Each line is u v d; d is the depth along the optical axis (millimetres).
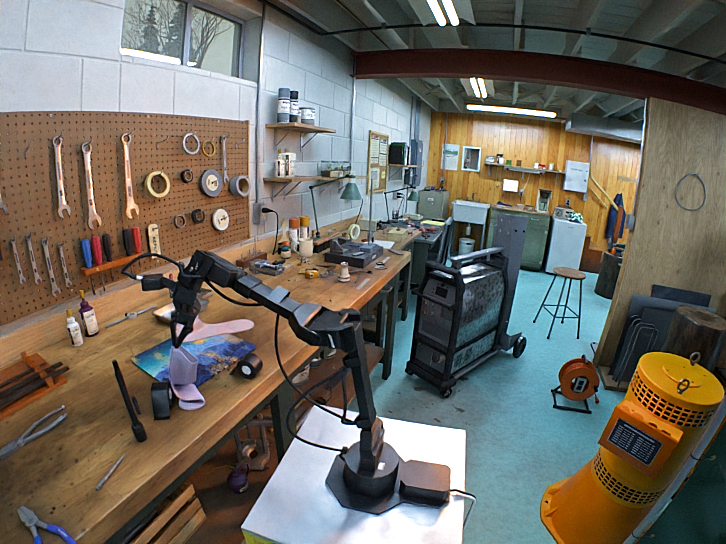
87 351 841
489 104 4012
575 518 1076
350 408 2007
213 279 632
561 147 4691
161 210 1209
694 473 498
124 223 1059
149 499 493
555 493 1319
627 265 2123
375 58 2455
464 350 2137
